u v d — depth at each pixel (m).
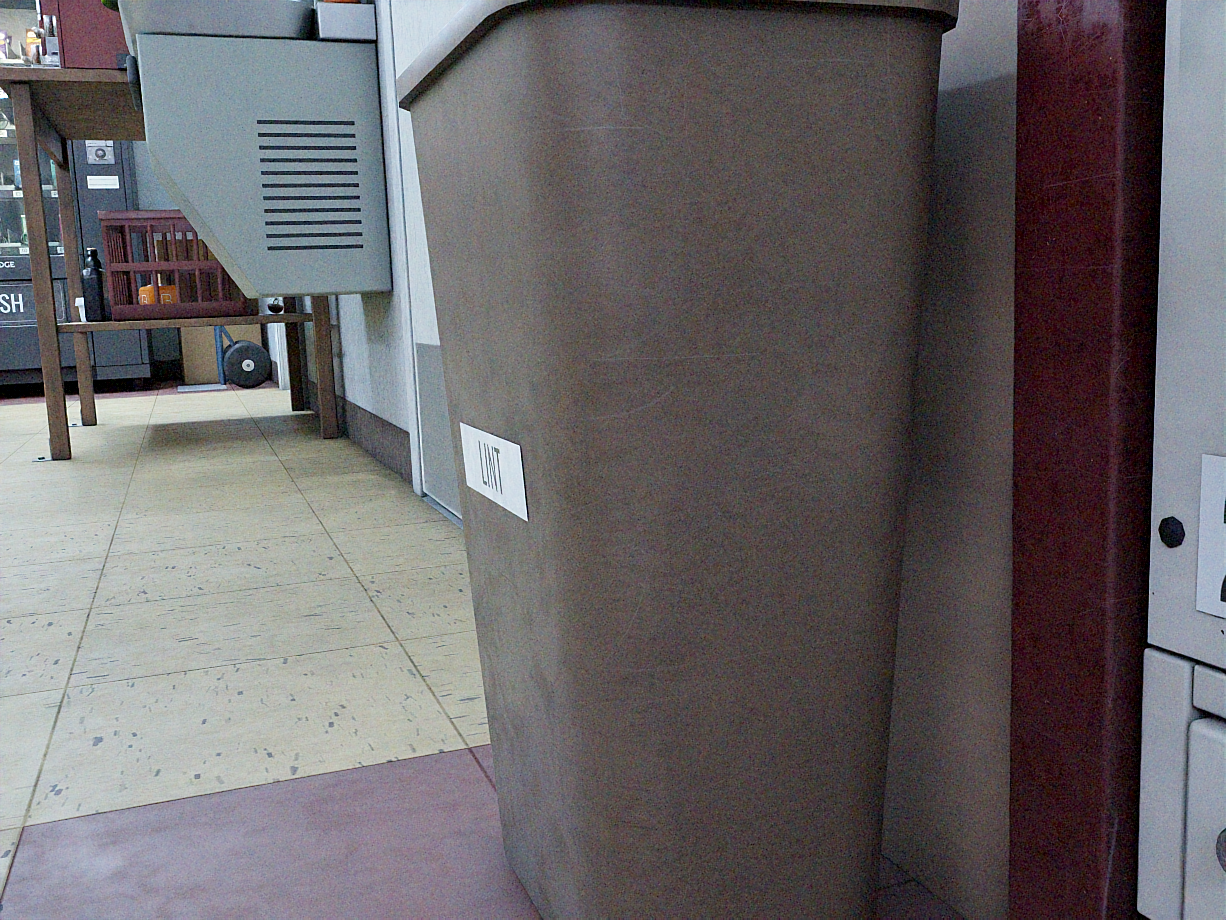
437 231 0.615
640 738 0.489
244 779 0.829
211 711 0.973
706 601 0.484
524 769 0.603
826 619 0.507
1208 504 0.427
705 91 0.444
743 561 0.487
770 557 0.491
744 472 0.479
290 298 3.722
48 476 2.458
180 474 2.406
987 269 0.546
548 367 0.469
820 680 0.511
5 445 3.100
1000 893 0.579
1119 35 0.434
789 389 0.480
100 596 1.388
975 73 0.542
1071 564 0.482
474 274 0.552
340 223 2.092
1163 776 0.461
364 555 1.555
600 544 0.473
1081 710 0.485
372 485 2.155
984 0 0.532
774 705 0.505
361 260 2.114
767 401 0.477
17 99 2.610
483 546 0.619
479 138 0.508
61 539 1.754
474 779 0.813
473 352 0.576
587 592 0.482
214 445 2.901
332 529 1.745
